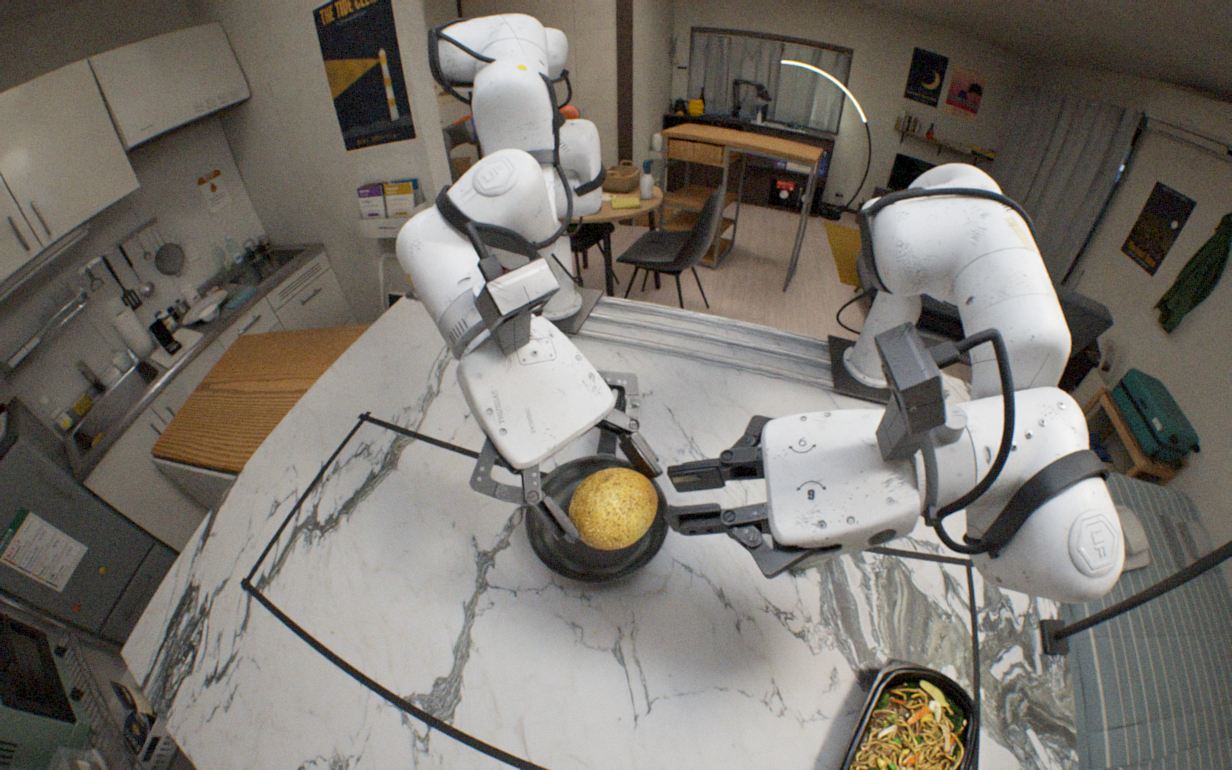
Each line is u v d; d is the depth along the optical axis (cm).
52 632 42.1
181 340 107.4
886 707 34.5
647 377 79.2
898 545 53.0
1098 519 13.0
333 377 80.6
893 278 28.7
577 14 219.8
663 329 87.2
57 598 46.0
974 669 37.5
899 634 43.5
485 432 30.5
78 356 76.6
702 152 230.9
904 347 16.8
